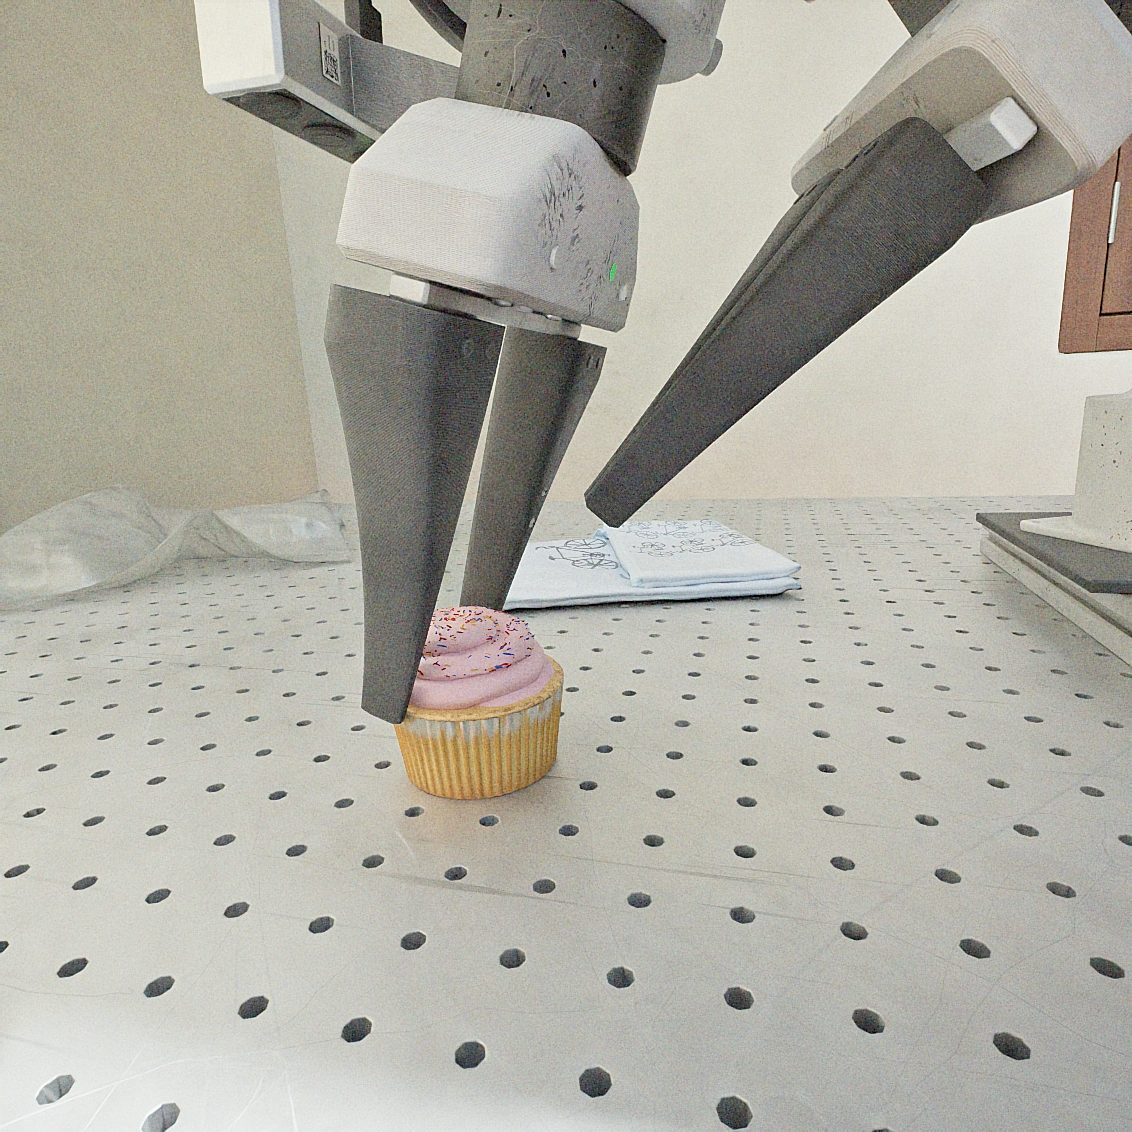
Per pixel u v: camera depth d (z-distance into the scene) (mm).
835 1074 131
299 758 262
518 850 201
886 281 180
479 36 176
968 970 153
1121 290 905
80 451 820
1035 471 965
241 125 1067
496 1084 133
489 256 150
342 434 1229
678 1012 146
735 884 183
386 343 151
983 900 173
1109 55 144
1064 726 256
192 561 630
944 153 165
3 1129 129
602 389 1093
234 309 1058
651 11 170
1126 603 304
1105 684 288
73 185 808
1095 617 333
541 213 158
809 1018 143
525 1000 151
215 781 248
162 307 931
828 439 1025
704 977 155
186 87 965
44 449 779
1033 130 149
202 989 158
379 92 197
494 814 220
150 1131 131
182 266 962
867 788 223
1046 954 156
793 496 1056
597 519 735
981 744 247
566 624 400
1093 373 921
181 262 960
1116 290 906
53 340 787
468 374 167
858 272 181
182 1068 139
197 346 989
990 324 939
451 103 171
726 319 204
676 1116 125
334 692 321
